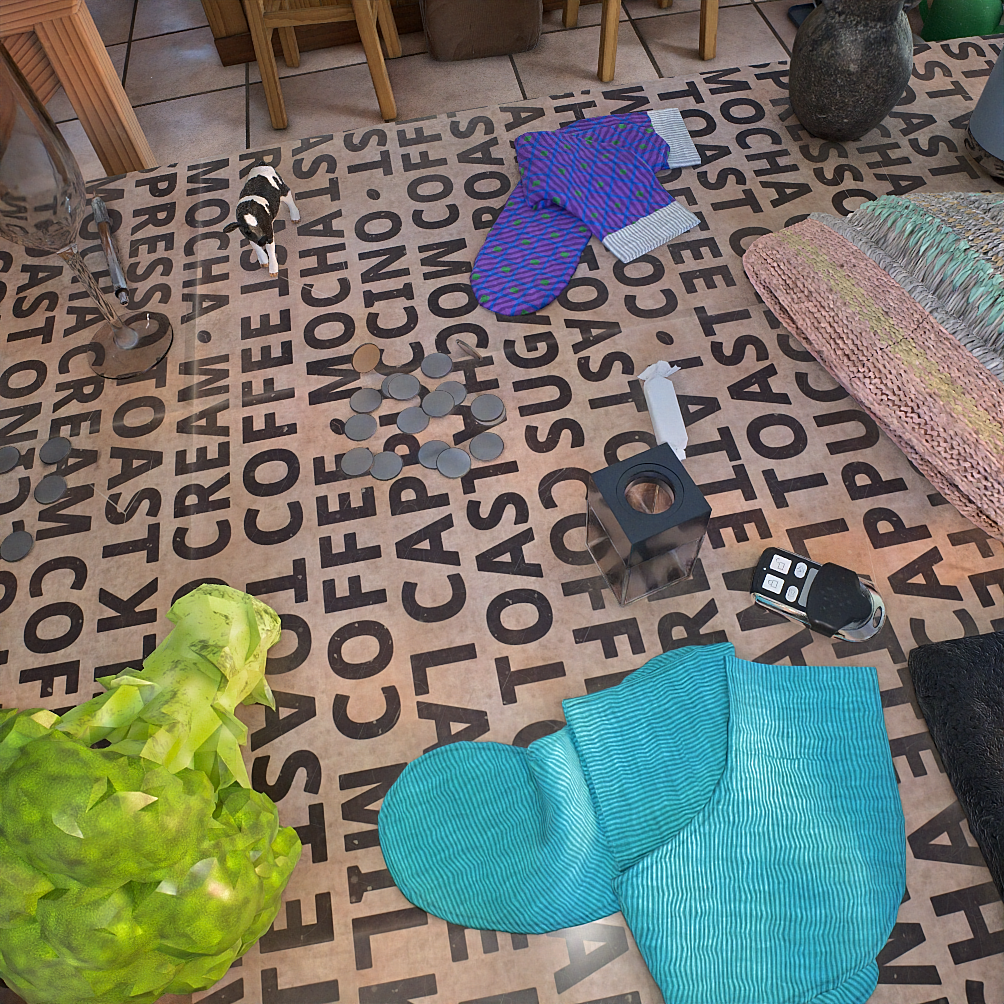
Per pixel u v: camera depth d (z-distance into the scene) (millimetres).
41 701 401
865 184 553
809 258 466
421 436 468
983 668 360
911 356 416
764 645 392
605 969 327
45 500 461
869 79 516
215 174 601
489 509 441
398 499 448
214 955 269
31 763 241
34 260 570
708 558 418
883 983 317
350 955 336
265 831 284
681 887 330
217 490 459
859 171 560
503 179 578
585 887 336
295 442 472
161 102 2000
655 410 454
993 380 406
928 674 365
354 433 472
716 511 431
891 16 499
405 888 345
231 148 1878
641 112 598
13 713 288
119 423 488
